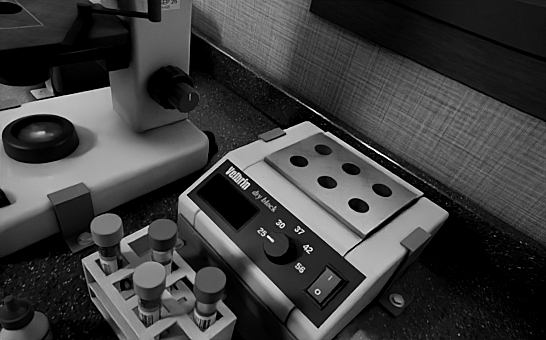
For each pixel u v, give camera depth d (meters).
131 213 0.421
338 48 0.496
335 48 0.500
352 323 0.363
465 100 0.407
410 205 0.376
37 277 0.350
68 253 0.373
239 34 0.624
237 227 0.351
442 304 0.395
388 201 0.365
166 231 0.275
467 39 0.379
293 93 0.569
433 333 0.368
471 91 0.400
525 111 0.368
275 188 0.363
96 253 0.308
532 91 0.357
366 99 0.494
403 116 0.465
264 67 0.609
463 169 0.437
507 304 0.408
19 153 0.379
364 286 0.303
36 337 0.286
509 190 0.409
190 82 0.417
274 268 0.326
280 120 0.598
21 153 0.378
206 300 0.250
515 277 0.420
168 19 0.381
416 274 0.419
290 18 0.535
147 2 0.356
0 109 0.440
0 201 0.339
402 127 0.472
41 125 0.409
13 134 0.391
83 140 0.424
